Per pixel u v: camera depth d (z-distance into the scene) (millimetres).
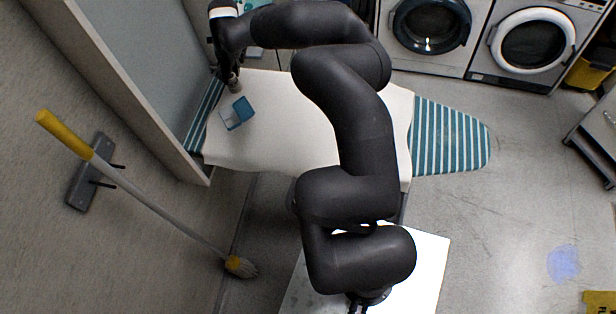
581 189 1627
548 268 1472
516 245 1551
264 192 1854
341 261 471
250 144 951
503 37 1612
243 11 1066
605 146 1470
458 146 875
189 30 969
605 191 1597
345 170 467
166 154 899
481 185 1722
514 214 1625
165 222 1034
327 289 478
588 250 1473
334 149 913
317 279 474
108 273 784
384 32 1874
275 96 1021
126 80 612
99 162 598
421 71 2085
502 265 1518
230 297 1614
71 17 457
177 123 1006
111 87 635
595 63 1604
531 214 1610
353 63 469
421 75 2107
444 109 934
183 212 1142
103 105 697
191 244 1230
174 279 1130
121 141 779
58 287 619
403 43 1858
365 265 467
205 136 984
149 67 822
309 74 438
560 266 1464
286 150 928
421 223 1673
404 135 908
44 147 555
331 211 450
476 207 1672
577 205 1590
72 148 530
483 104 1956
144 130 790
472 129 894
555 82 1818
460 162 854
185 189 1134
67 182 625
